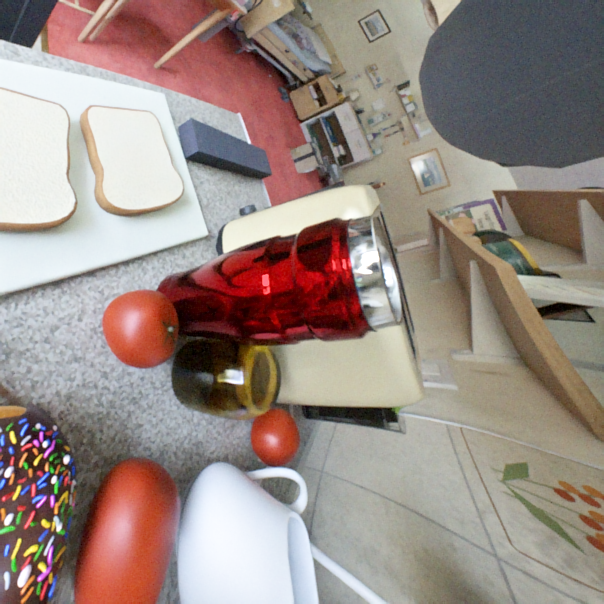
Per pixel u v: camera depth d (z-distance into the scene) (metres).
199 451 0.239
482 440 0.319
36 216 0.188
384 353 0.239
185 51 2.329
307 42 3.694
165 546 0.143
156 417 0.222
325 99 4.375
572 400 0.317
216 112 0.486
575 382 0.314
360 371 0.252
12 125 0.191
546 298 0.336
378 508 0.278
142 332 0.186
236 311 0.192
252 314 0.184
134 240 0.265
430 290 0.827
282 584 0.149
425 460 0.311
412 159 3.639
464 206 1.091
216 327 0.209
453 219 1.085
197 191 0.376
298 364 0.292
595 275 0.639
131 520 0.138
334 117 4.307
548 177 2.342
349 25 4.031
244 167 0.450
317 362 0.278
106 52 1.583
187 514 0.189
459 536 0.251
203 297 0.217
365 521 0.271
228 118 0.513
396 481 0.297
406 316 0.281
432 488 0.285
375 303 0.141
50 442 0.127
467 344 0.500
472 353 0.457
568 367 0.315
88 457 0.171
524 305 0.330
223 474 0.210
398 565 0.242
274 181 2.813
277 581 0.150
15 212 0.176
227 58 3.001
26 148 0.195
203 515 0.184
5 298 0.170
